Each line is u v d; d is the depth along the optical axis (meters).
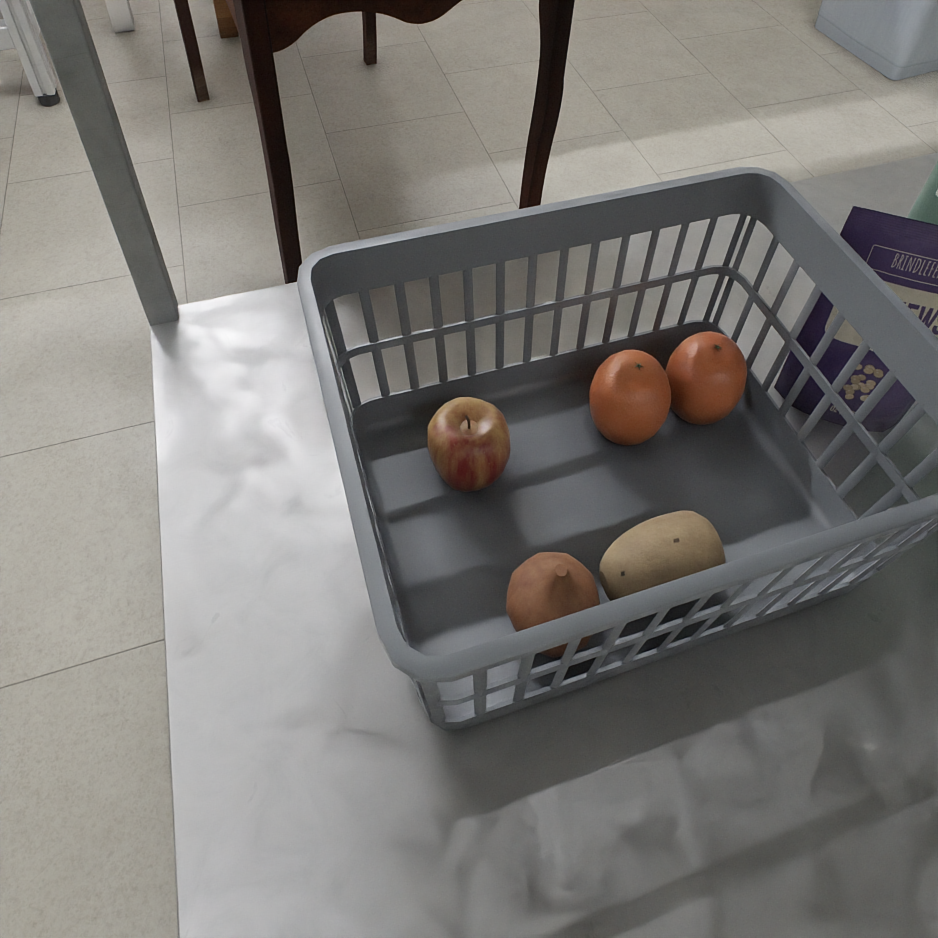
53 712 0.734
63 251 1.167
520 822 0.477
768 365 0.732
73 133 1.374
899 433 0.535
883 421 0.670
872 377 0.639
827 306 0.625
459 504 0.619
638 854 0.467
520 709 0.521
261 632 0.551
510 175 1.324
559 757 0.502
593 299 0.657
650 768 0.499
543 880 0.457
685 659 0.546
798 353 0.619
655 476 0.642
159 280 0.712
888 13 1.536
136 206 0.653
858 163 1.375
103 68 1.526
